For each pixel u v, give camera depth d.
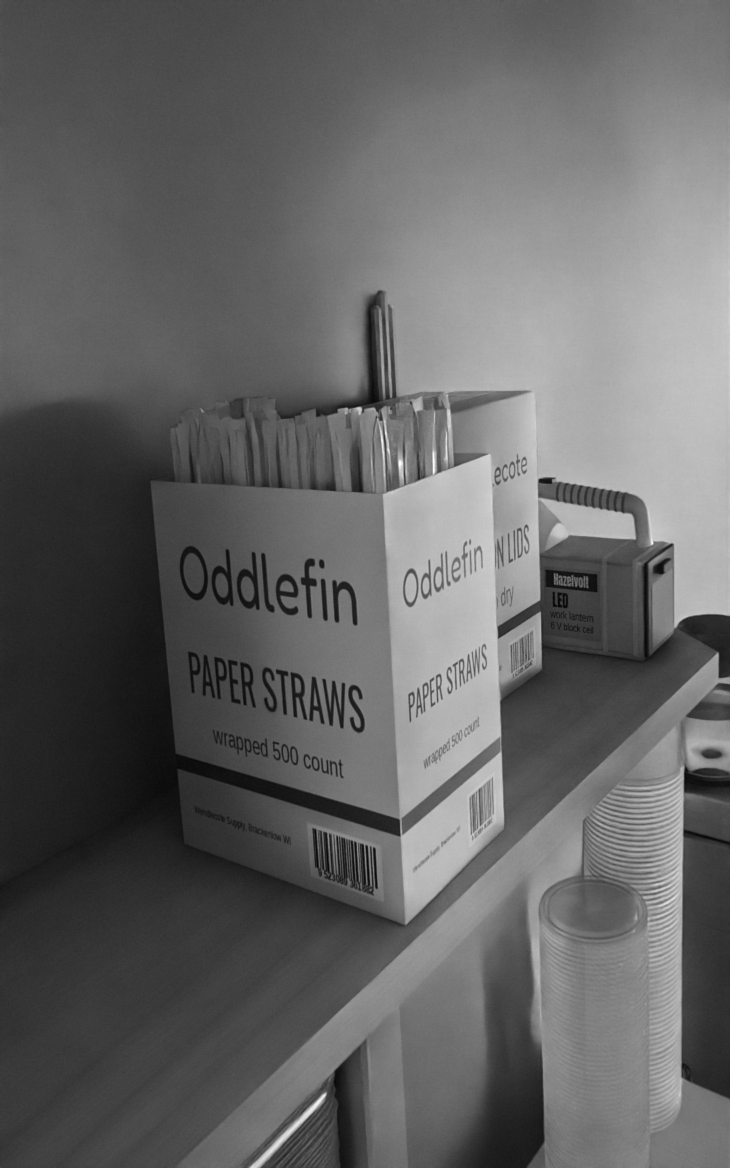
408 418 0.603
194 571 0.674
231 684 0.672
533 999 1.352
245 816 0.686
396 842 0.607
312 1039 0.531
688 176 1.582
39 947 0.628
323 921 0.627
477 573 0.659
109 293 0.740
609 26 1.337
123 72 0.737
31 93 0.680
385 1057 1.064
